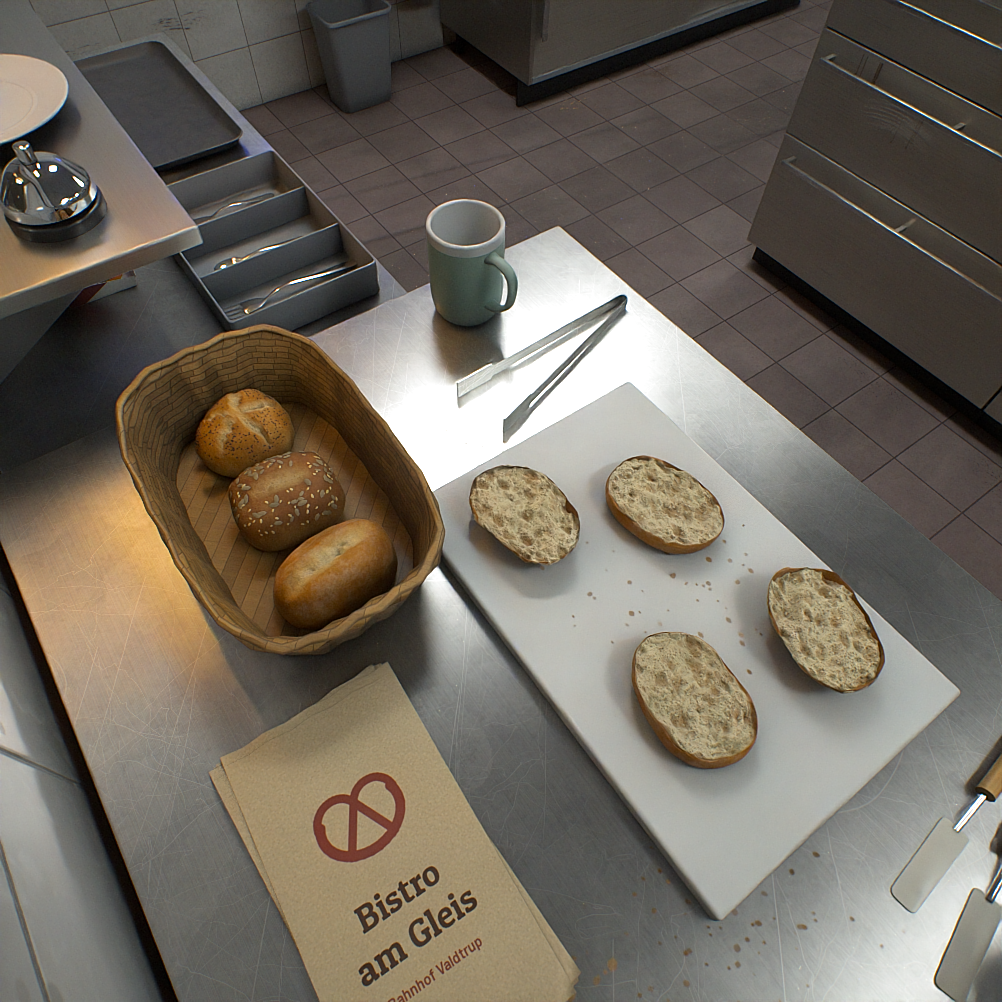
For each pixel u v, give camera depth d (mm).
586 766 544
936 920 493
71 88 795
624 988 468
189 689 570
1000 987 473
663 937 485
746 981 472
